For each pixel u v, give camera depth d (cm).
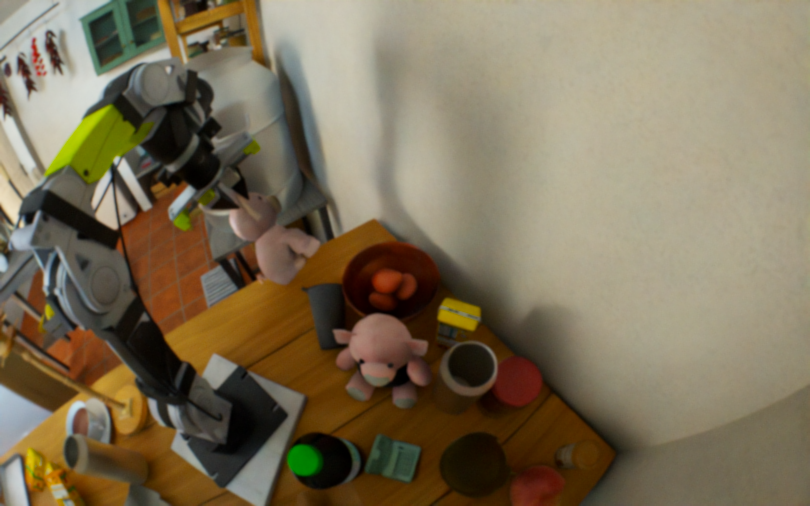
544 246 33.3
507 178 33.0
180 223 30.8
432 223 52.1
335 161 77.2
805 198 7.3
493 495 31.8
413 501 31.4
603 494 28.6
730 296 15.5
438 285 47.9
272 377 42.6
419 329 50.2
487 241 42.0
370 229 66.0
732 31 7.2
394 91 41.1
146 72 15.3
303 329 49.1
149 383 21.1
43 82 65.6
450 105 33.9
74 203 10.7
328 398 41.3
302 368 44.3
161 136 21.7
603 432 37.9
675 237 19.0
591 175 23.9
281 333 48.2
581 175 24.8
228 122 55.9
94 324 13.1
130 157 163.0
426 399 42.1
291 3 51.1
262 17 71.7
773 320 11.7
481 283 48.7
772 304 11.7
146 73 15.3
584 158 23.6
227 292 100.7
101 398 25.6
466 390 28.5
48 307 70.4
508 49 23.3
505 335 50.3
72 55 78.2
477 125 32.3
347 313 51.7
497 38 23.4
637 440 31.3
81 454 14.2
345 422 39.0
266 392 38.7
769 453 7.9
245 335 47.2
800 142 6.4
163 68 17.4
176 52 58.8
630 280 25.0
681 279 19.8
